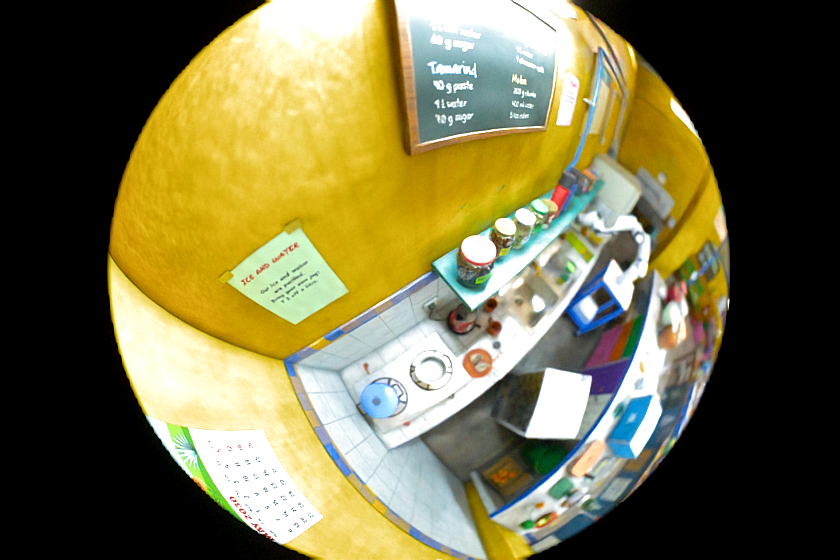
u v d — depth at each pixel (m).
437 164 0.399
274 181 0.225
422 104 0.252
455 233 0.672
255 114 0.130
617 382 0.758
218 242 0.210
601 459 0.372
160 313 0.121
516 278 1.398
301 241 0.336
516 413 1.017
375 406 0.706
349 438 0.582
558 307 1.145
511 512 0.340
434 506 0.448
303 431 0.398
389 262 0.570
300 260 0.365
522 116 0.377
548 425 0.743
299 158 0.227
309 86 0.148
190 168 0.100
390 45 0.144
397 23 0.100
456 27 0.126
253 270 0.297
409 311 0.930
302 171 0.246
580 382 0.849
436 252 0.691
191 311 0.214
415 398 0.865
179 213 0.119
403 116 0.263
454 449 1.298
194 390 0.134
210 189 0.150
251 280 0.307
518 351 1.019
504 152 0.485
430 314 1.103
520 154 0.533
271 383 0.435
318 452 0.368
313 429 0.448
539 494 0.388
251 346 0.427
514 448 1.160
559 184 0.680
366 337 0.862
